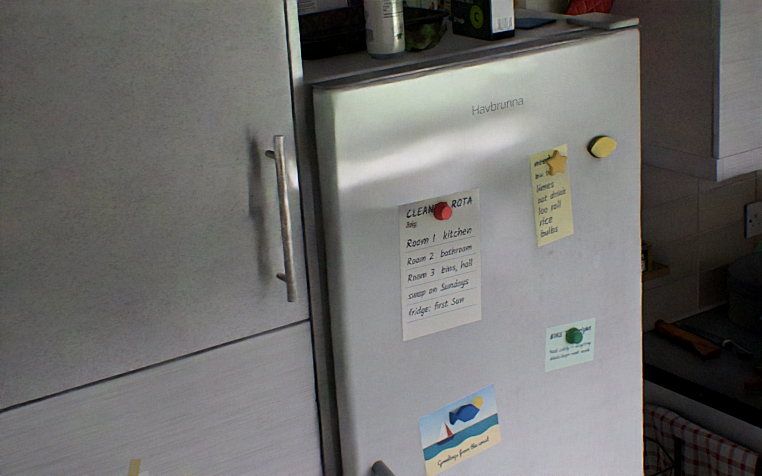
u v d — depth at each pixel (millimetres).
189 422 1987
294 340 2059
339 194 1985
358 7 2399
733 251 3489
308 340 2073
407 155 2037
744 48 2882
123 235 1866
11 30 1721
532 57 2130
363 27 2372
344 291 2028
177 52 1853
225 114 1913
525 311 2235
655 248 3329
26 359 1826
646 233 3300
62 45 1762
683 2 2894
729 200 3440
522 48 2119
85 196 1823
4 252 1778
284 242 1970
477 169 2116
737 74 2887
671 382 3126
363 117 1979
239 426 2037
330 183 1982
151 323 1919
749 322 3326
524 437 2295
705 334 3309
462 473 2234
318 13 2351
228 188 1941
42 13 1738
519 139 2150
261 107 1943
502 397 2247
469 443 2227
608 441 2410
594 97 2219
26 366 1828
